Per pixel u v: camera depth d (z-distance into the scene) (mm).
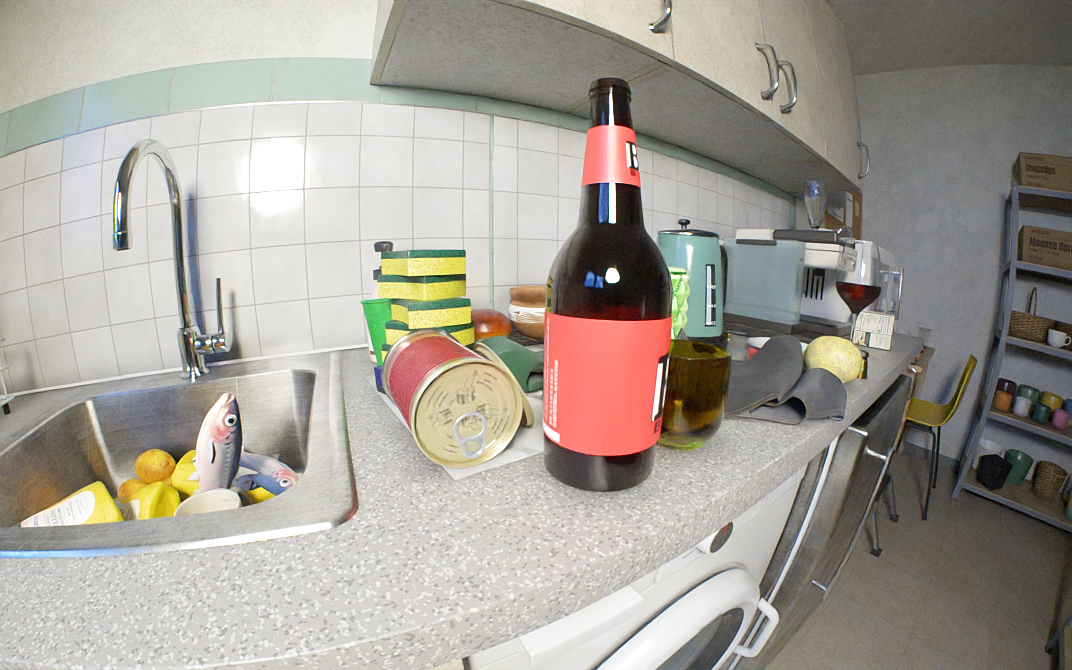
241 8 387
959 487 1180
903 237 1650
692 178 979
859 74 1549
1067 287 729
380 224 636
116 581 113
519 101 694
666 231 643
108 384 411
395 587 162
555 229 810
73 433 312
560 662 323
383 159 606
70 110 272
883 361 587
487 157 697
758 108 601
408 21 376
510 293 725
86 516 196
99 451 357
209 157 453
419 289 387
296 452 540
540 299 679
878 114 1556
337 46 505
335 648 122
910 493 1360
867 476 545
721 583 417
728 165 1055
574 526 215
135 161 255
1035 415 841
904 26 918
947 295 1450
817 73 720
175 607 115
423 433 257
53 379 363
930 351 1452
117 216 247
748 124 688
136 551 138
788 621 561
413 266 366
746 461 277
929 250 1509
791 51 638
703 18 484
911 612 734
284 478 367
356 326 659
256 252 540
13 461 180
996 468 1003
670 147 922
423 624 142
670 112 698
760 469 264
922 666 532
